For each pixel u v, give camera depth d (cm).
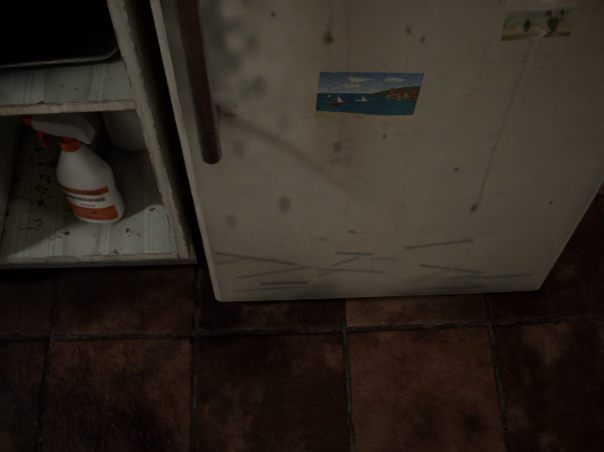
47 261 123.5
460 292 125.6
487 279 121.8
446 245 111.5
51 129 106.1
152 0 69.5
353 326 128.7
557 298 130.7
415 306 130.3
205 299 131.3
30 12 99.6
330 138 88.4
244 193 97.8
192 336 128.1
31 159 132.4
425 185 97.5
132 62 84.1
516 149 91.2
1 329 128.6
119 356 126.1
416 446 117.9
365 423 120.0
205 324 128.9
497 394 122.1
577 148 91.3
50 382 123.8
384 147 90.2
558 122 86.8
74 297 131.7
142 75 86.1
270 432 119.4
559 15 71.9
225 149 89.6
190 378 124.1
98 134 135.0
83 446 118.3
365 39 74.5
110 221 124.6
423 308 130.1
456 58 77.2
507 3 70.5
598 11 71.5
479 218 105.1
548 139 89.6
